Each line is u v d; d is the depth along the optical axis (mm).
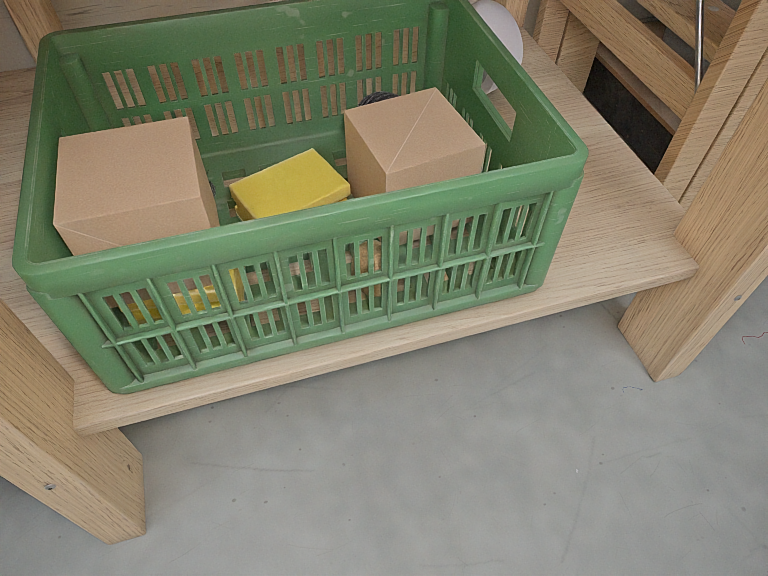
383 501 600
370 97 630
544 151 463
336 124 670
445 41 610
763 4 514
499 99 745
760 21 528
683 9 669
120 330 412
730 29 546
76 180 414
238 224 367
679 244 590
